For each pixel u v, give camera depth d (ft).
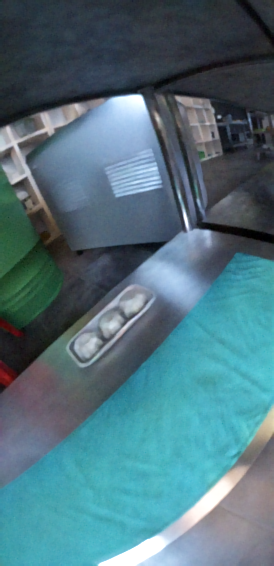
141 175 2.619
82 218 3.629
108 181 2.865
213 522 0.632
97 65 0.621
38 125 4.686
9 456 0.844
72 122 2.184
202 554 0.390
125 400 1.085
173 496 0.575
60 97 0.911
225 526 0.570
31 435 0.986
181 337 1.316
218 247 1.954
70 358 1.462
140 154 2.374
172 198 2.739
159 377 1.145
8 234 2.533
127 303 1.534
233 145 11.320
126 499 0.599
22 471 0.753
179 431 0.855
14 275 2.740
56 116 5.255
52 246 5.947
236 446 0.693
